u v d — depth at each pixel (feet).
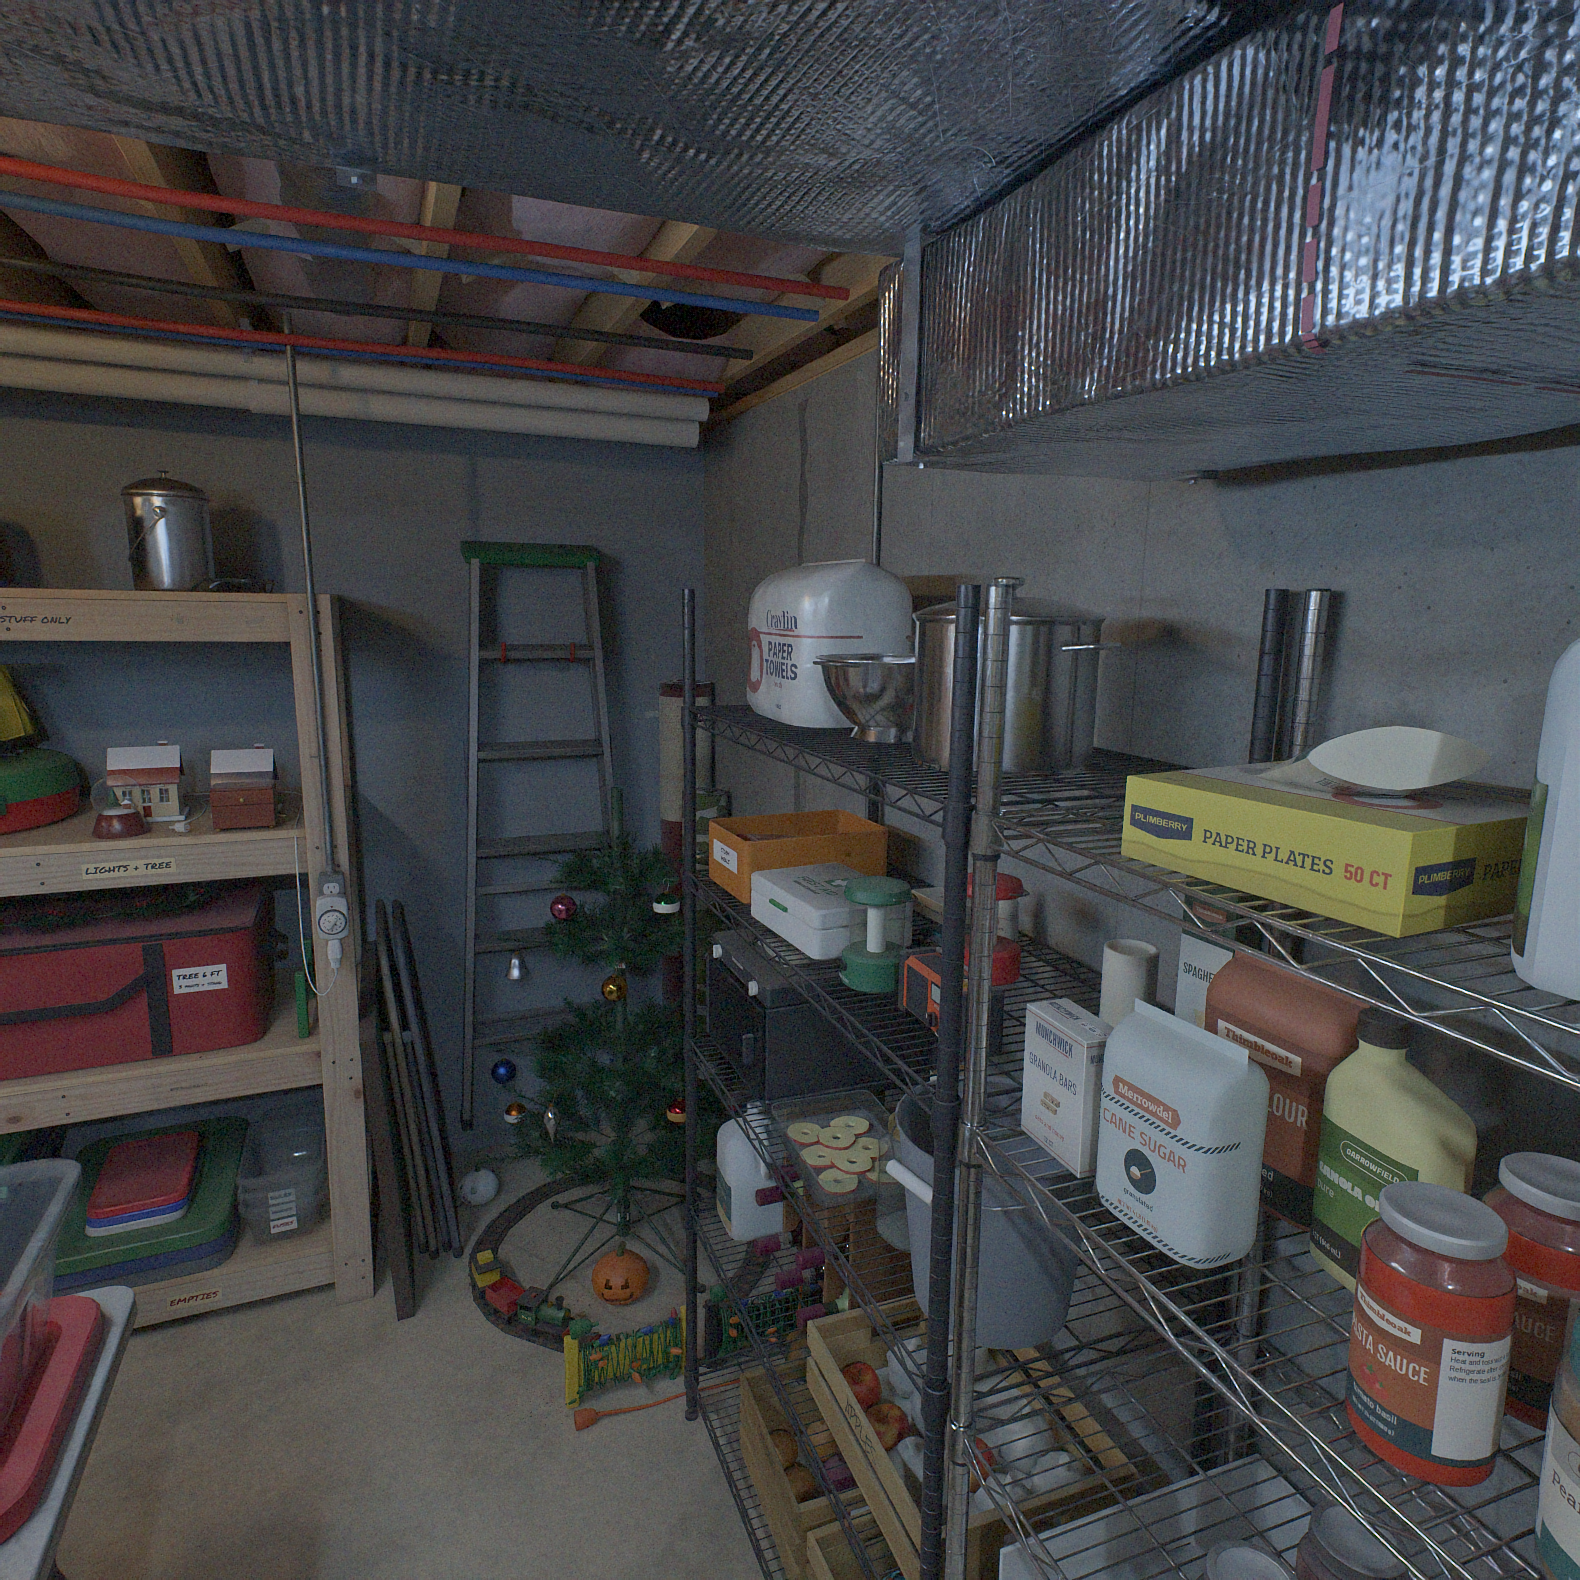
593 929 9.247
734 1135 6.950
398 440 9.760
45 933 8.092
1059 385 2.819
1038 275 2.858
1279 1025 3.054
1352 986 3.872
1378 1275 2.234
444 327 9.348
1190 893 2.559
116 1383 7.996
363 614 9.905
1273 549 4.091
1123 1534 3.421
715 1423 7.597
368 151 2.879
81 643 9.129
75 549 8.998
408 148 2.851
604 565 10.663
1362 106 1.930
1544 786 1.903
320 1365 8.150
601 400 8.687
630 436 9.146
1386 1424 2.243
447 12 2.181
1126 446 3.347
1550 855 1.872
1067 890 5.437
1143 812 2.804
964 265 3.201
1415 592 3.557
